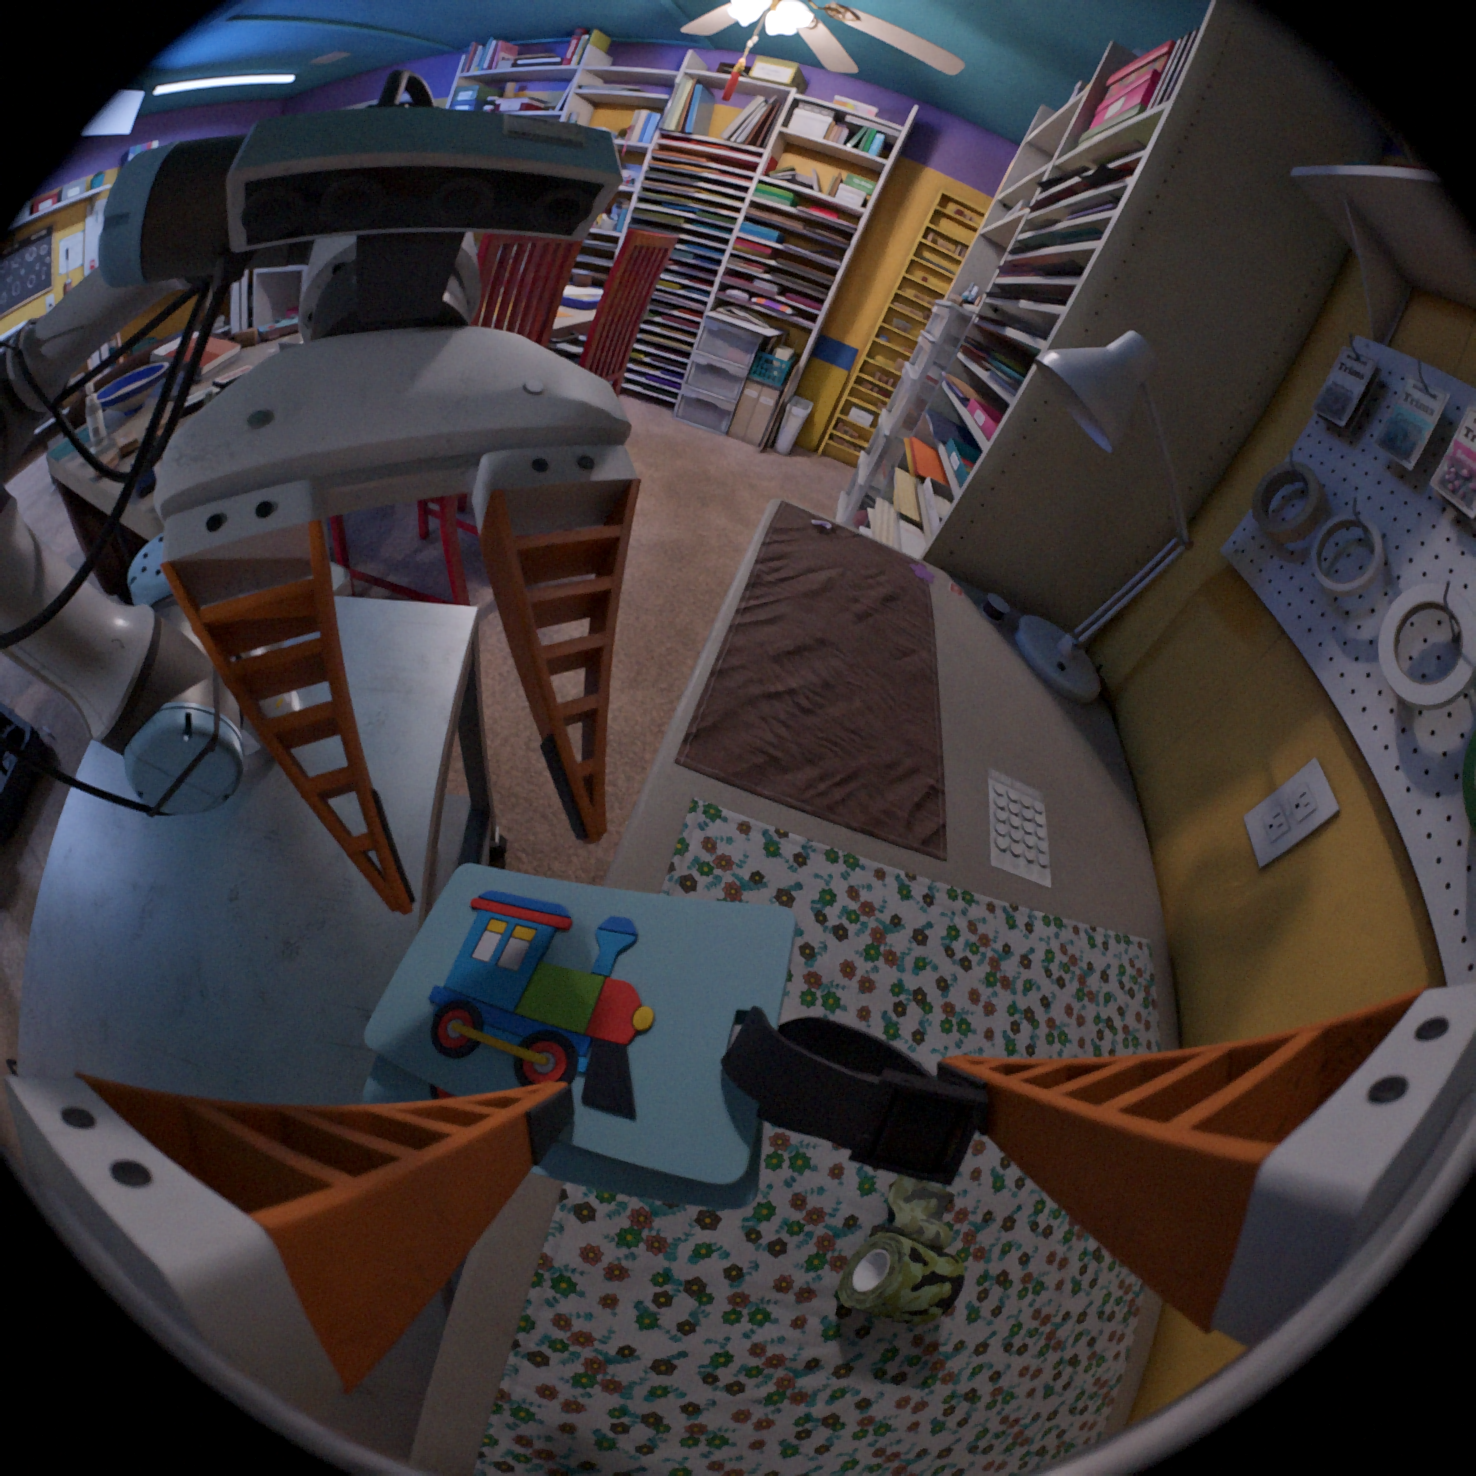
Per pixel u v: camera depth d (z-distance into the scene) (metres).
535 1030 0.100
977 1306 0.168
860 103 1.367
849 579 0.662
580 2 0.800
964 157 1.604
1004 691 0.622
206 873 0.274
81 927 0.169
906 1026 0.316
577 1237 0.174
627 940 0.119
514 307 0.818
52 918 0.149
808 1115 0.071
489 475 0.110
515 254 0.699
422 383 0.101
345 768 0.082
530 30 1.053
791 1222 0.208
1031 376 0.572
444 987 0.111
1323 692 0.340
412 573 1.414
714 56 1.365
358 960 0.300
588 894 0.133
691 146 1.672
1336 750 0.307
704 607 1.723
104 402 0.352
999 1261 0.195
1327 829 0.294
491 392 0.111
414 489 0.109
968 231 1.918
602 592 0.123
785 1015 0.302
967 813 0.467
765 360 2.515
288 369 0.081
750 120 1.516
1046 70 0.679
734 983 0.107
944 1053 0.308
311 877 0.321
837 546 0.711
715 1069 0.091
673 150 1.835
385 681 0.461
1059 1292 0.170
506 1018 0.103
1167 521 0.640
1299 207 0.198
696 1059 0.093
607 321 1.224
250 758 0.339
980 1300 0.171
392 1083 0.093
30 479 0.817
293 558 0.090
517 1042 0.098
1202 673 0.547
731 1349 0.138
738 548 2.022
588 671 0.126
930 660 0.605
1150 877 0.494
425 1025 0.102
